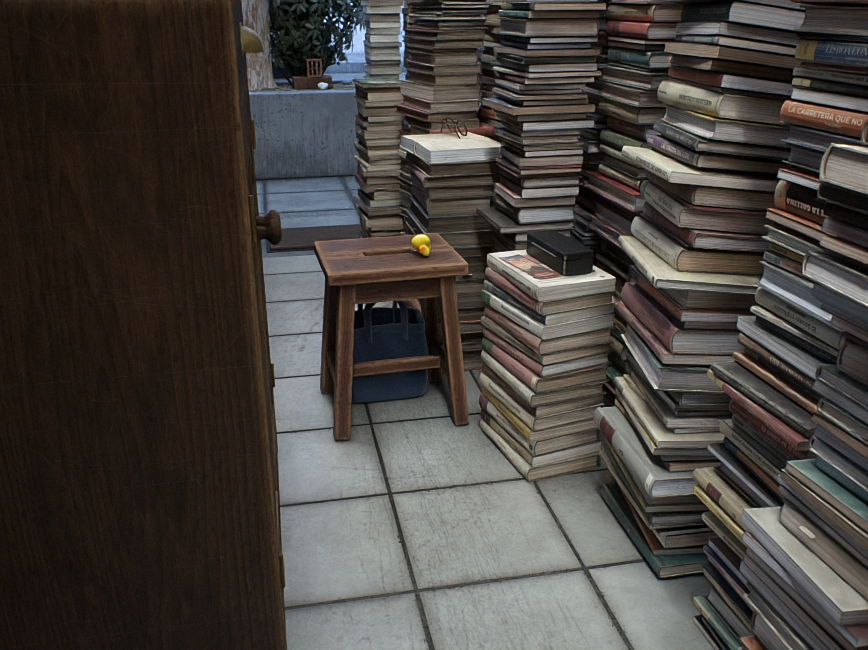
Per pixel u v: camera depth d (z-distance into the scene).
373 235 2.520
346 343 1.702
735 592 1.147
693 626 1.241
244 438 0.986
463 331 2.053
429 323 1.955
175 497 0.996
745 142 1.095
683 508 1.318
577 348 1.543
